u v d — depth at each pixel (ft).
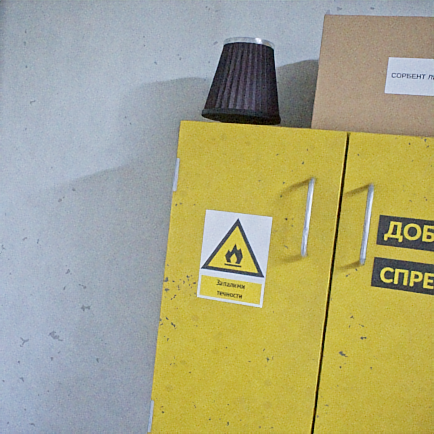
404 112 3.277
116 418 4.833
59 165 4.953
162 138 4.664
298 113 4.333
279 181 3.386
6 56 5.092
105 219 4.831
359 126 3.345
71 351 4.950
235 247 3.471
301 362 3.367
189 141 3.549
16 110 5.072
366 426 3.263
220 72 3.824
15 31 5.060
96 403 4.887
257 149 3.422
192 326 3.565
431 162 3.135
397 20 3.276
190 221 3.556
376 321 3.236
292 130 3.358
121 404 4.817
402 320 3.195
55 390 5.005
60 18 4.924
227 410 3.507
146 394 4.747
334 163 3.290
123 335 4.800
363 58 3.330
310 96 4.304
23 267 5.079
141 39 4.704
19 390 5.114
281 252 3.390
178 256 3.584
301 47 4.317
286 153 3.371
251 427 3.464
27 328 5.078
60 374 4.987
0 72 5.114
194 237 3.550
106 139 4.815
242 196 3.455
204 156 3.522
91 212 4.869
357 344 3.270
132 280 4.767
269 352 3.423
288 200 3.372
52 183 4.976
